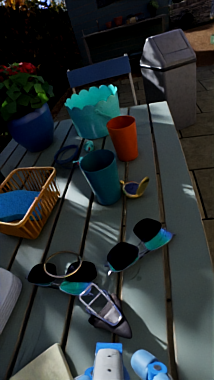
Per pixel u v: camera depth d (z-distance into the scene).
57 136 0.779
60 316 0.305
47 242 0.423
